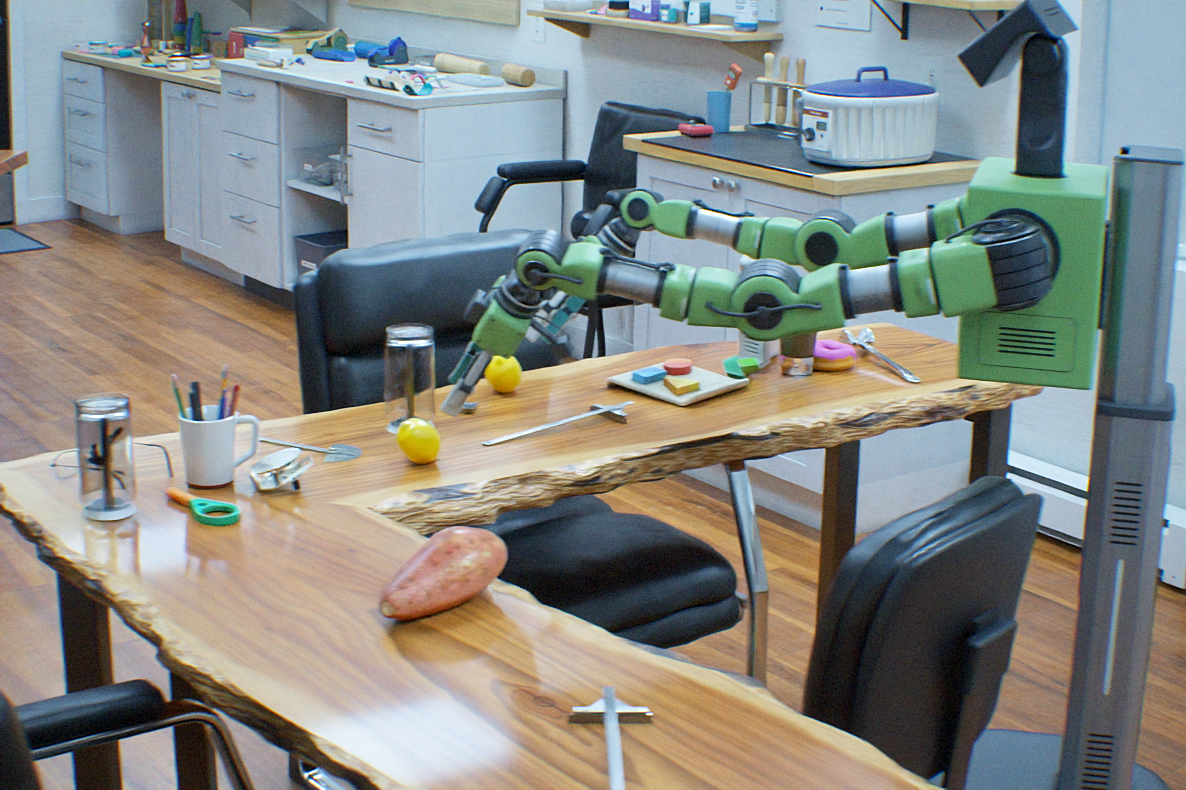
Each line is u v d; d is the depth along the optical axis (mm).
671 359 3329
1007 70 2694
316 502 2666
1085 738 2778
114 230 8586
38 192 8798
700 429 3042
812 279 2552
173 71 7727
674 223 3088
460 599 2279
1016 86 4768
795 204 4669
